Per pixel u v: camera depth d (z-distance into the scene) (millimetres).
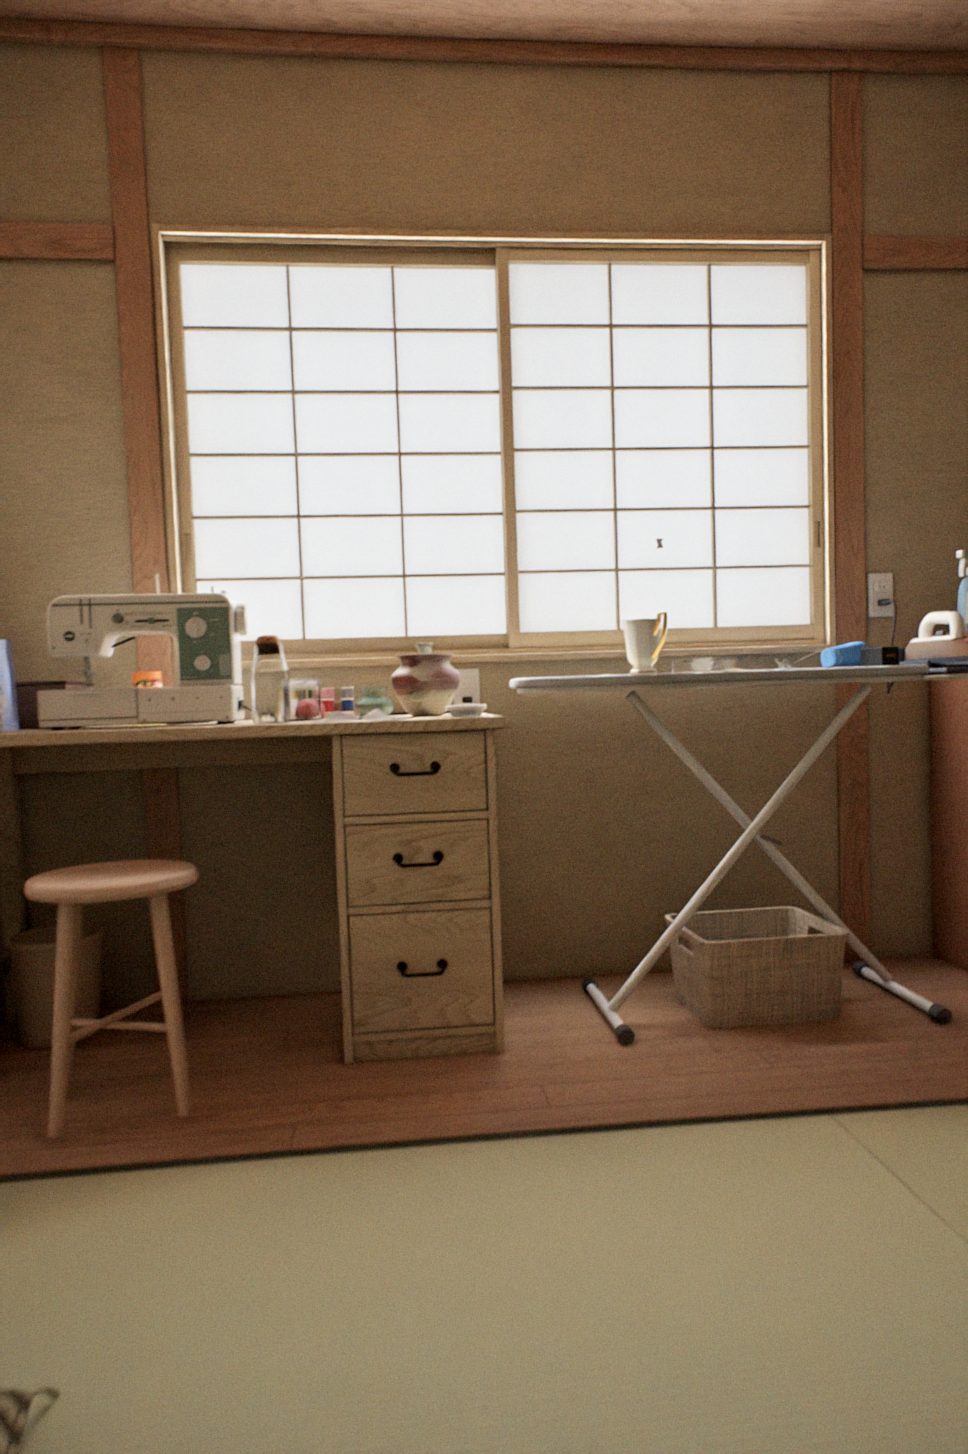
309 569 2680
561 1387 1131
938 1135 1721
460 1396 1122
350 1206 1542
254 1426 1089
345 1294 1318
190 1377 1171
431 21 2493
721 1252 1386
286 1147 1750
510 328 2648
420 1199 1555
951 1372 1140
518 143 2614
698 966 2312
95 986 2378
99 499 2542
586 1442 1049
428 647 2333
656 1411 1090
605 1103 1889
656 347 2718
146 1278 1372
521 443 2690
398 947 2138
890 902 2815
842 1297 1280
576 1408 1098
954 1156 1645
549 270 2678
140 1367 1192
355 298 2662
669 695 2722
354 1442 1060
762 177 2686
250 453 2636
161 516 2551
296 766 2623
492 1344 1208
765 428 2760
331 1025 2389
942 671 2315
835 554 2745
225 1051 2238
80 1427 1099
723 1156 1665
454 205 2604
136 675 2406
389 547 2700
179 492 2610
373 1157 1701
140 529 2547
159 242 2521
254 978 2636
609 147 2639
